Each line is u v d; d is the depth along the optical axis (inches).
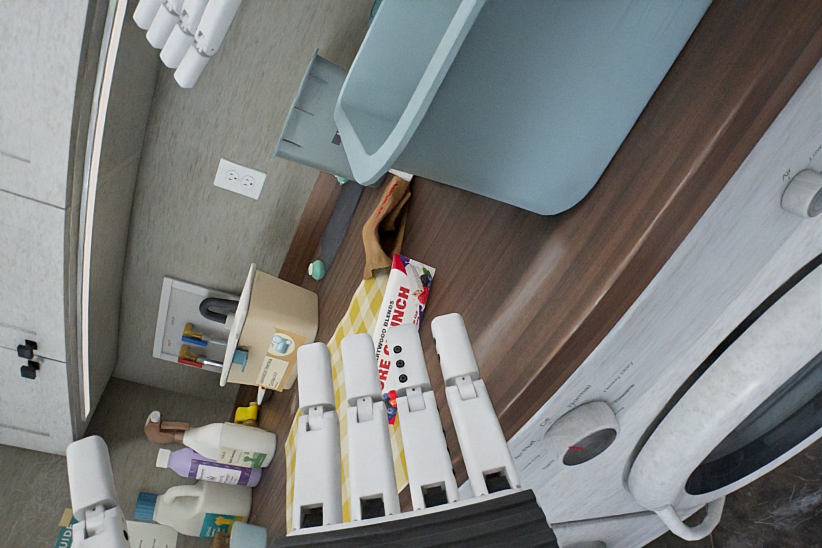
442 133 6.58
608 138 7.69
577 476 16.01
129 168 28.33
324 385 6.03
